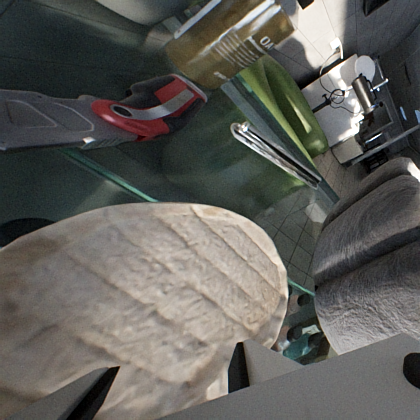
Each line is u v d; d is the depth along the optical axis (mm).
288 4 766
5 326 57
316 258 202
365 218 176
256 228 158
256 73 670
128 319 78
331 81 1947
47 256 68
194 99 168
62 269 70
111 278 79
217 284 114
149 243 94
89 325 70
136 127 118
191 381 87
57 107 94
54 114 92
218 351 101
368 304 143
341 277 176
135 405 71
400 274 136
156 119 129
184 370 86
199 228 119
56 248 70
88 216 79
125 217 90
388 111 7990
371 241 160
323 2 892
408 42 3493
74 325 67
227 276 122
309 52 1372
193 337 94
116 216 87
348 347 158
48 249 69
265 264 152
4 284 59
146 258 91
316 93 1984
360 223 176
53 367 61
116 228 87
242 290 126
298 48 1204
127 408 69
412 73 4082
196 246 113
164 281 93
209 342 99
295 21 906
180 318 93
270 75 892
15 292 60
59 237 71
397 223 153
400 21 2028
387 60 5710
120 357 73
